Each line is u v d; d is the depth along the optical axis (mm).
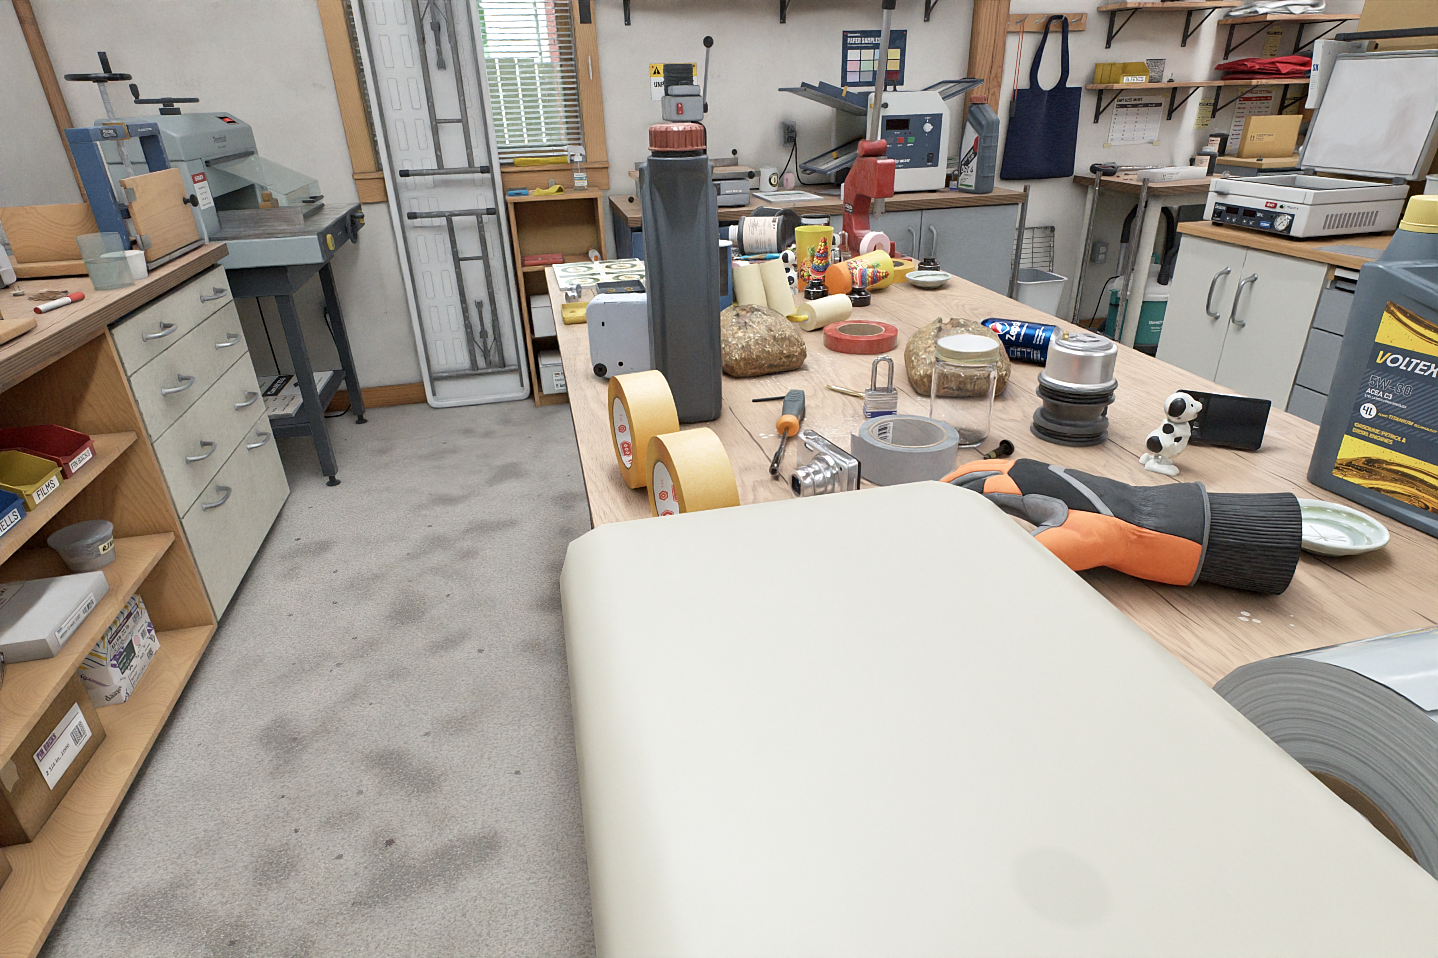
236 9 2995
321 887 1464
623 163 3529
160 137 2228
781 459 927
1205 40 3896
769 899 87
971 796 99
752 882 89
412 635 2140
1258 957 80
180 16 2966
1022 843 93
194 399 2113
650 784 102
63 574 1770
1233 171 3889
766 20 3419
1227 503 672
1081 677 118
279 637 2147
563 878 1468
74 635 1566
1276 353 2155
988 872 89
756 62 3479
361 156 3272
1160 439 890
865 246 1784
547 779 1680
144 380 1864
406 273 3427
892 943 82
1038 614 132
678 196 948
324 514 2774
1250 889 87
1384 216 2103
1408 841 159
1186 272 2418
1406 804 158
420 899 1437
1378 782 163
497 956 1339
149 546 1872
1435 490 760
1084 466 922
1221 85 3792
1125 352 1297
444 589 2335
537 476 3004
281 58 3089
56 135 2939
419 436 3386
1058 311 4345
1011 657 122
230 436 2317
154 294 1923
